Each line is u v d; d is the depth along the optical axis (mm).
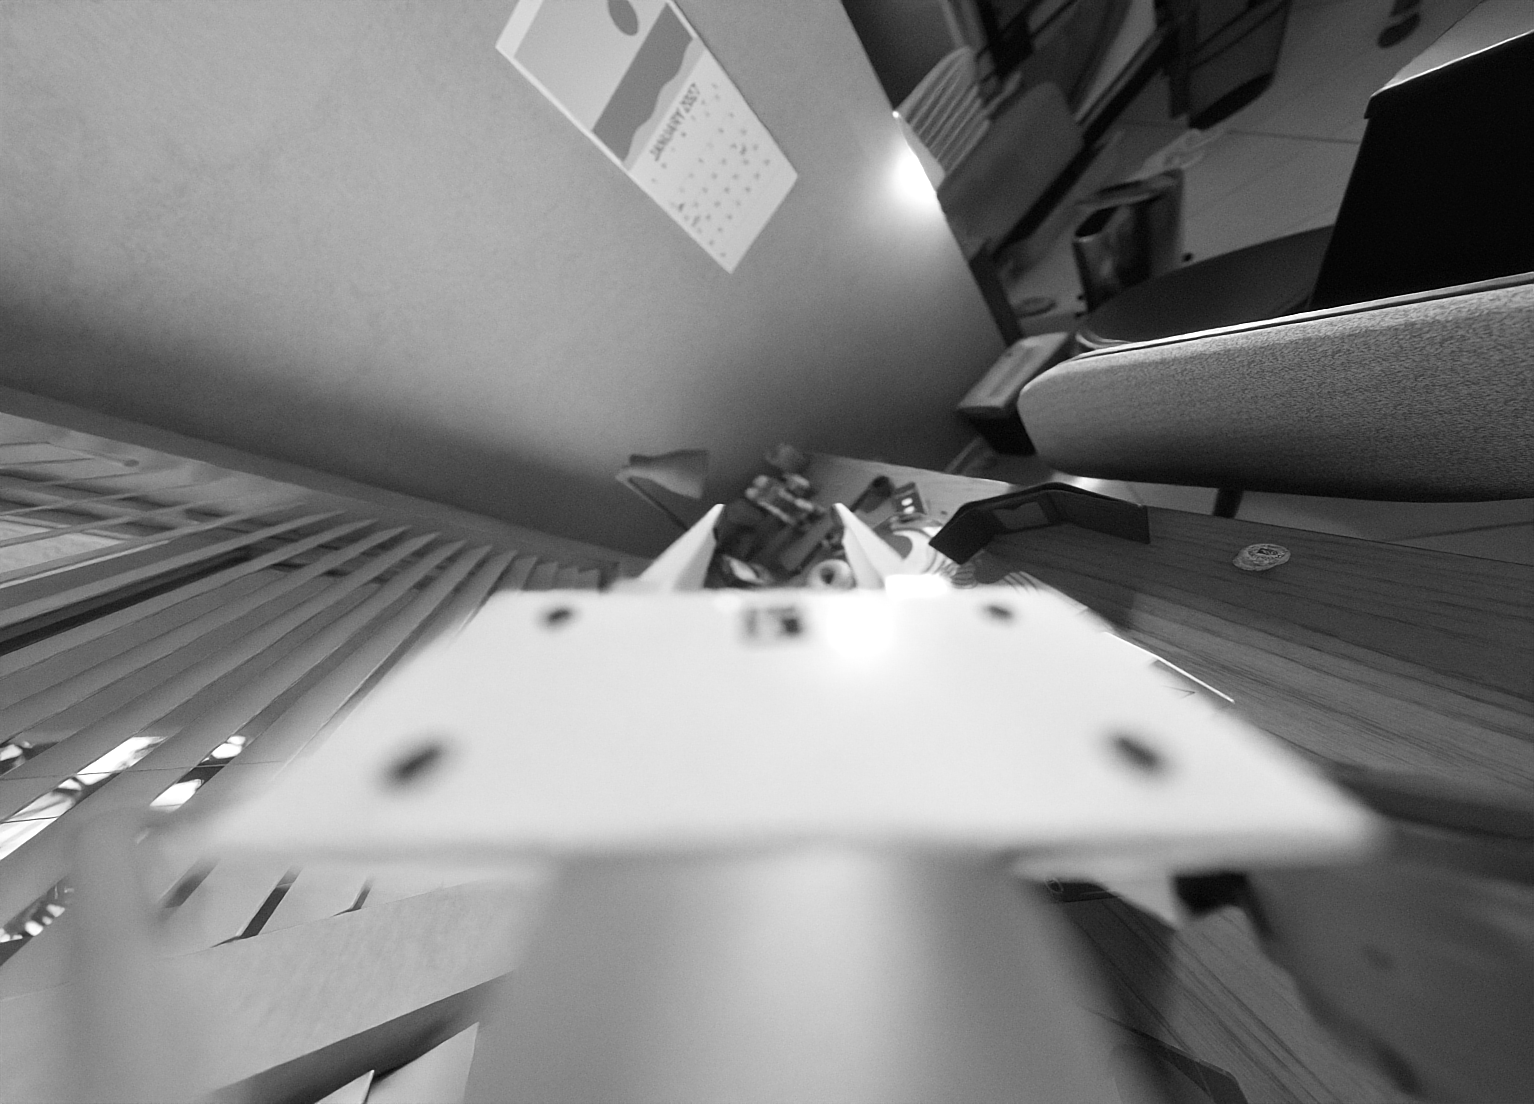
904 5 2622
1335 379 238
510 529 775
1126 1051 216
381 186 499
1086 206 806
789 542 769
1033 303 1565
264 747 275
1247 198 1137
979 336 1092
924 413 1168
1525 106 296
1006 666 51
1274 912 82
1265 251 666
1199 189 1282
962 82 1301
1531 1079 55
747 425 927
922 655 53
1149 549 338
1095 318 865
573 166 564
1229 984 210
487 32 470
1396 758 208
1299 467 323
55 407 468
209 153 435
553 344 672
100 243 437
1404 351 207
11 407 432
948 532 409
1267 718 246
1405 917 66
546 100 519
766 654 53
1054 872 53
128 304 466
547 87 512
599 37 508
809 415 989
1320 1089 180
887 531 592
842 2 2758
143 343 487
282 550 470
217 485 521
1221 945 217
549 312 645
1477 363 198
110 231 435
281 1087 163
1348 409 253
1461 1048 59
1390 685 220
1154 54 1349
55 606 283
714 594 69
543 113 524
